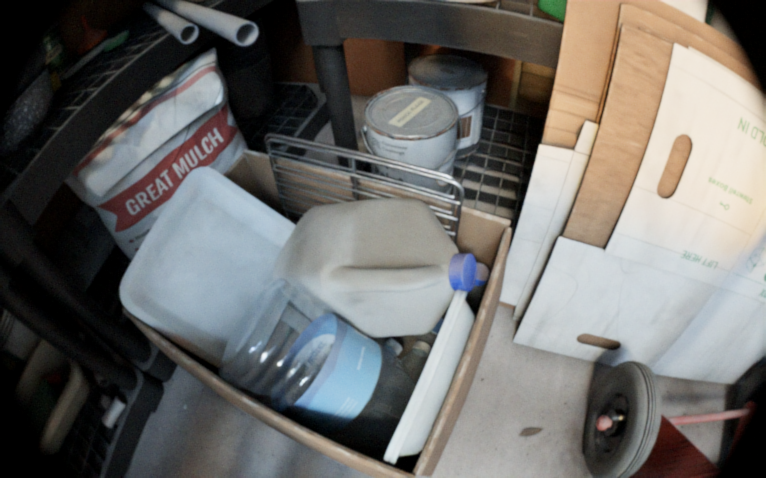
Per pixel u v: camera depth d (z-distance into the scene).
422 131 0.596
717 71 0.233
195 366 0.372
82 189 0.442
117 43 0.481
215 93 0.537
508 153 0.851
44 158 0.290
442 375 0.369
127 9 0.726
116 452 0.459
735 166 0.284
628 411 0.396
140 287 0.433
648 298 0.465
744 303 0.379
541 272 0.562
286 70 1.133
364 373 0.409
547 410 0.559
